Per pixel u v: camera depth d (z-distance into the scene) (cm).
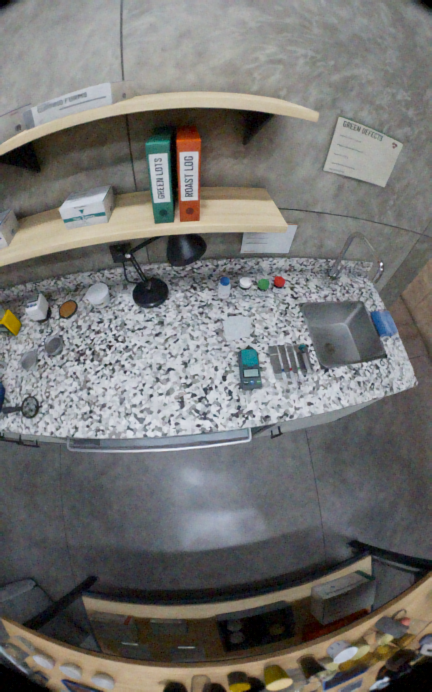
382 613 27.1
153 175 43.5
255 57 31.2
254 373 76.3
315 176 65.3
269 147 56.5
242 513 126.9
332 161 59.0
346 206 75.9
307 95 40.5
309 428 157.6
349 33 18.0
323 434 155.2
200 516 124.9
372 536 111.0
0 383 66.2
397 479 133.3
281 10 16.1
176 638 56.4
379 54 21.2
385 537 108.5
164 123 47.2
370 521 118.0
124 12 14.0
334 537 114.7
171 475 137.9
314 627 55.1
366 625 25.3
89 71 27.9
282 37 24.6
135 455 142.6
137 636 51.2
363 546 96.1
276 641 50.4
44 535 100.8
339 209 77.3
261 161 60.7
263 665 20.5
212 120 48.2
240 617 63.3
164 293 92.3
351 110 42.4
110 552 104.6
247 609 71.1
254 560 108.9
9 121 23.2
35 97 28.0
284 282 92.6
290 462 145.1
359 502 127.2
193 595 92.8
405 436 151.7
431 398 168.9
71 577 86.6
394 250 97.0
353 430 156.4
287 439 153.4
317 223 83.4
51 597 70.0
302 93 40.2
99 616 55.8
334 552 108.2
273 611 69.6
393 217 78.9
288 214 79.4
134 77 33.4
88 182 57.8
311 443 151.9
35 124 26.4
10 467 122.2
